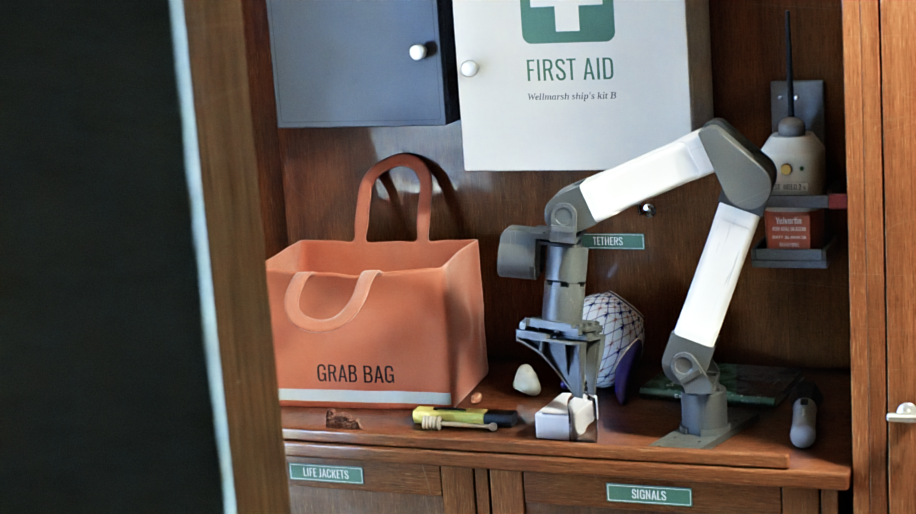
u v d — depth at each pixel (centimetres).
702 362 236.1
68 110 44.4
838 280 263.9
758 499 230.4
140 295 44.9
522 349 286.0
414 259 279.4
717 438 237.4
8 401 47.3
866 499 224.8
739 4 259.8
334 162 290.8
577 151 259.6
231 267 45.3
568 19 255.4
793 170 251.9
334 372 266.5
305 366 267.7
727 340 272.6
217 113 44.5
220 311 44.8
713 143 227.6
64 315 45.9
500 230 282.6
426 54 272.0
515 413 252.9
